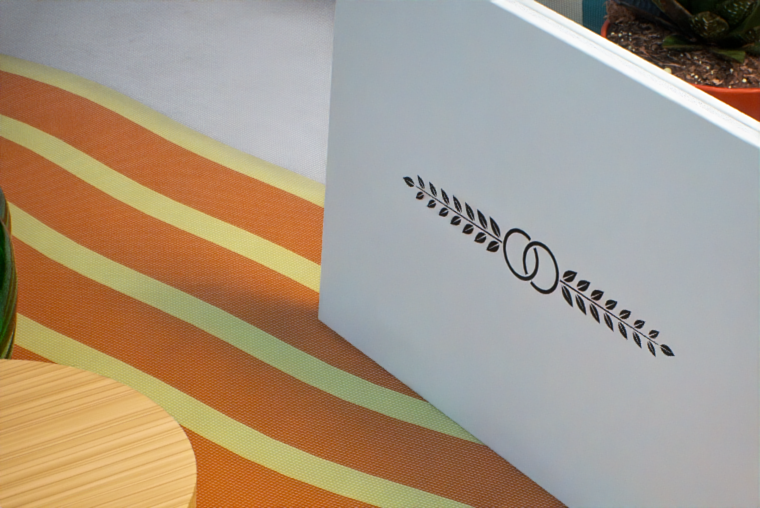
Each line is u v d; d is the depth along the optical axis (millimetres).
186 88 960
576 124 649
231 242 839
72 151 893
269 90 964
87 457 498
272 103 953
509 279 697
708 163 609
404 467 720
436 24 689
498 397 720
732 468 638
